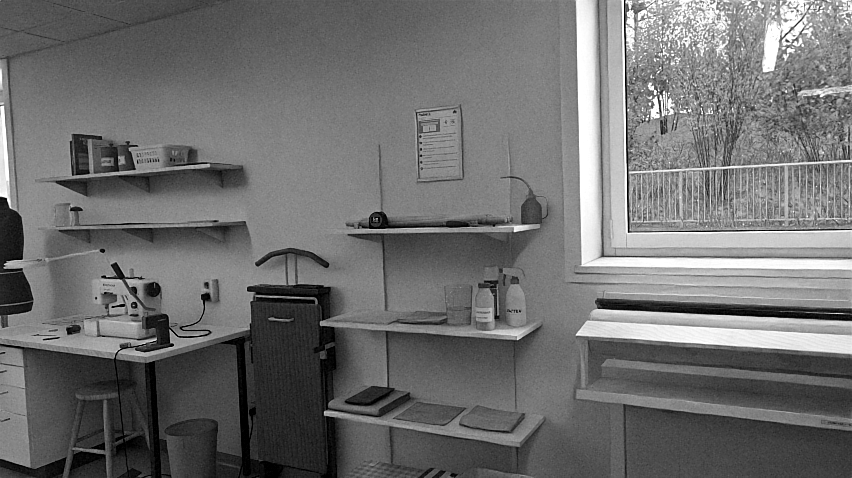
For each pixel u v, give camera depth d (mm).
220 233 3140
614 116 2549
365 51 2705
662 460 2222
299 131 2905
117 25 3395
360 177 2759
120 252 3580
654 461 2235
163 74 3316
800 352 1565
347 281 2829
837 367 1672
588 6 2418
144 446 3571
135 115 3443
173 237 3360
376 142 2708
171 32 3267
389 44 2645
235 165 3036
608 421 2304
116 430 3394
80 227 3387
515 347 2461
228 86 3099
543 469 2438
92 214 3680
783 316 1842
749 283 2041
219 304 3227
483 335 2196
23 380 3072
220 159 3157
